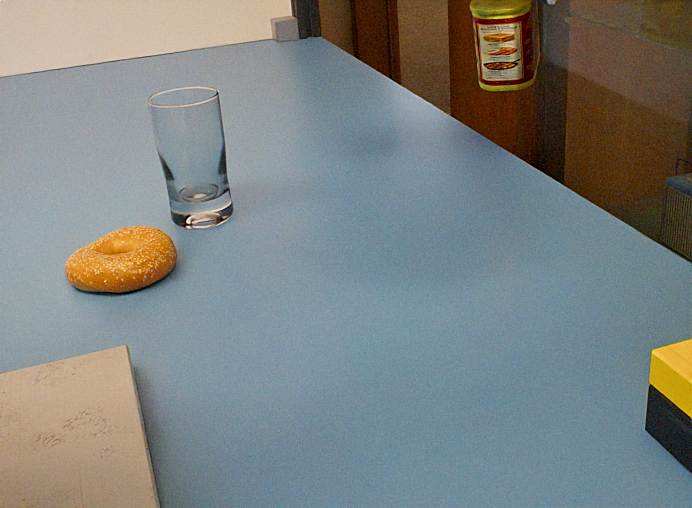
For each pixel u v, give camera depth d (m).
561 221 0.738
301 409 0.520
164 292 0.671
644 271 0.647
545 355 0.554
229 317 0.628
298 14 1.467
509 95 1.861
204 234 0.766
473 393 0.523
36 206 0.856
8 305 0.669
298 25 1.475
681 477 0.444
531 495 0.440
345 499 0.447
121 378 0.531
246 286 0.670
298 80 1.234
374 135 0.984
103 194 0.874
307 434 0.498
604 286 0.631
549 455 0.467
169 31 1.445
